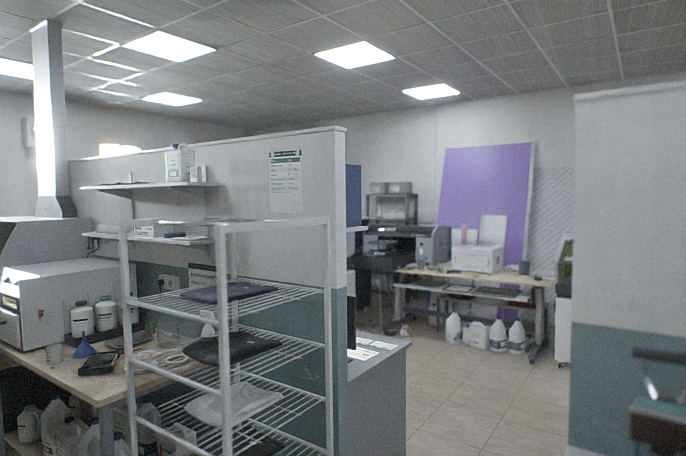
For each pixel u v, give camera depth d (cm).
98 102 601.6
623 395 133.1
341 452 201.2
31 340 229.5
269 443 197.8
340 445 200.4
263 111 686.2
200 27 342.2
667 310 125.4
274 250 215.4
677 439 101.4
